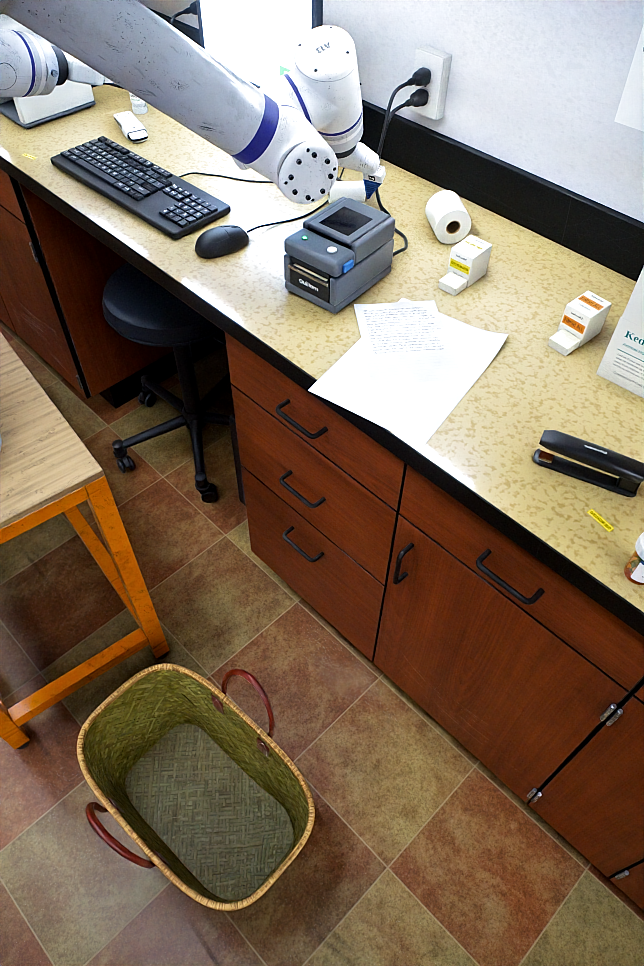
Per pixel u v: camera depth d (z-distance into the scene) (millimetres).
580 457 956
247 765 1544
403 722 1674
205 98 920
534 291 1265
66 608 1855
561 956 1380
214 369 2450
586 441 966
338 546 1433
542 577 986
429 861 1486
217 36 1520
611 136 1192
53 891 1441
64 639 1799
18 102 1588
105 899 1434
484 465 1002
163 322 1684
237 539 2001
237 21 1451
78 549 1973
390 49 1415
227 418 2140
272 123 987
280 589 1900
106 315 1745
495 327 1199
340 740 1646
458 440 1032
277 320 1203
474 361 1142
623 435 1043
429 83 1360
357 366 1131
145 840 1289
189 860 1473
